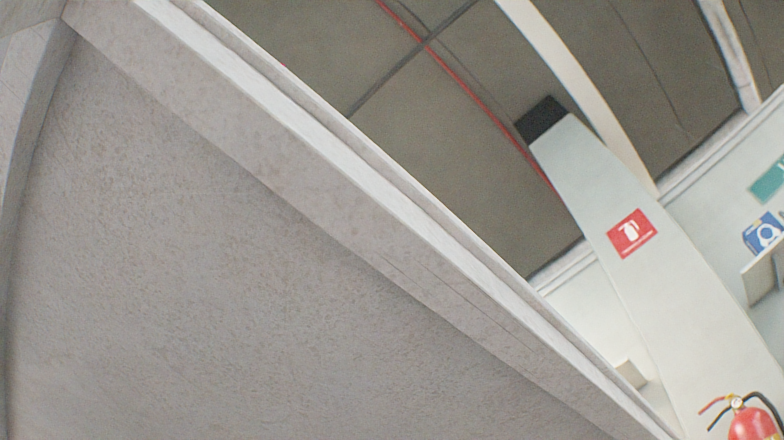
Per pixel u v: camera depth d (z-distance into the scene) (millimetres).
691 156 2755
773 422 775
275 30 2673
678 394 1171
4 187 288
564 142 2513
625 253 1700
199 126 280
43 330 474
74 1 208
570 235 3766
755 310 1311
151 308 446
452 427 596
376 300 444
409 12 2659
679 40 2697
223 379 521
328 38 2738
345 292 437
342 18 2660
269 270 418
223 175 356
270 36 2695
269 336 473
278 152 296
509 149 3276
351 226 334
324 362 500
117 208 367
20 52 219
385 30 2726
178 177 354
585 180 2172
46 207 359
